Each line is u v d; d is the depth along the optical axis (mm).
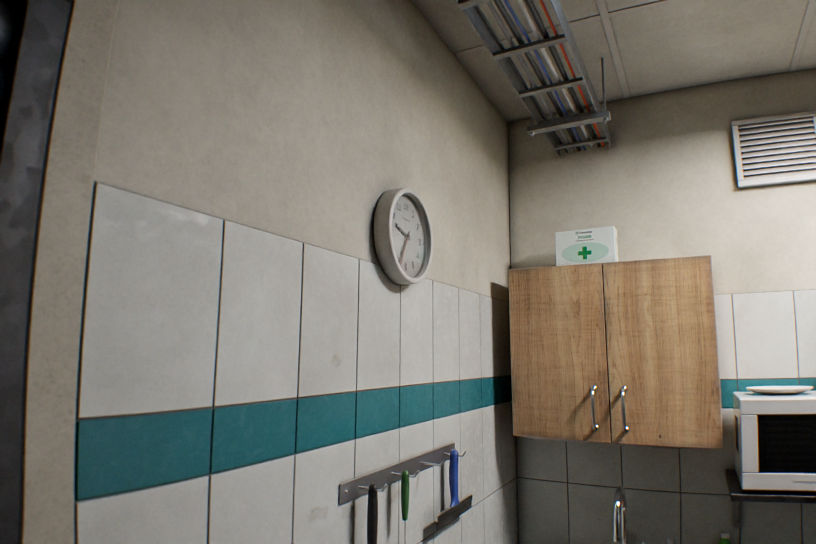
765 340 1844
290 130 1050
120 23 731
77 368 652
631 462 1989
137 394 723
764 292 1866
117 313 705
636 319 1784
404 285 1422
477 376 1860
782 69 1895
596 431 1794
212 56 884
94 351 673
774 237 1874
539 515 2112
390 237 1276
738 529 1795
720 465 1855
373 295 1277
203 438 816
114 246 707
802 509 1713
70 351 644
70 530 617
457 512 1537
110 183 711
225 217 887
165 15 802
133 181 742
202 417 817
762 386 1735
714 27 1673
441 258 1659
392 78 1444
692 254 1992
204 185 853
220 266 870
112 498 675
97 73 694
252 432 906
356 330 1203
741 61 1865
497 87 2088
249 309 916
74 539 624
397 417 1344
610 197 2152
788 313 1821
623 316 1803
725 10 1579
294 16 1084
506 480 2058
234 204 907
